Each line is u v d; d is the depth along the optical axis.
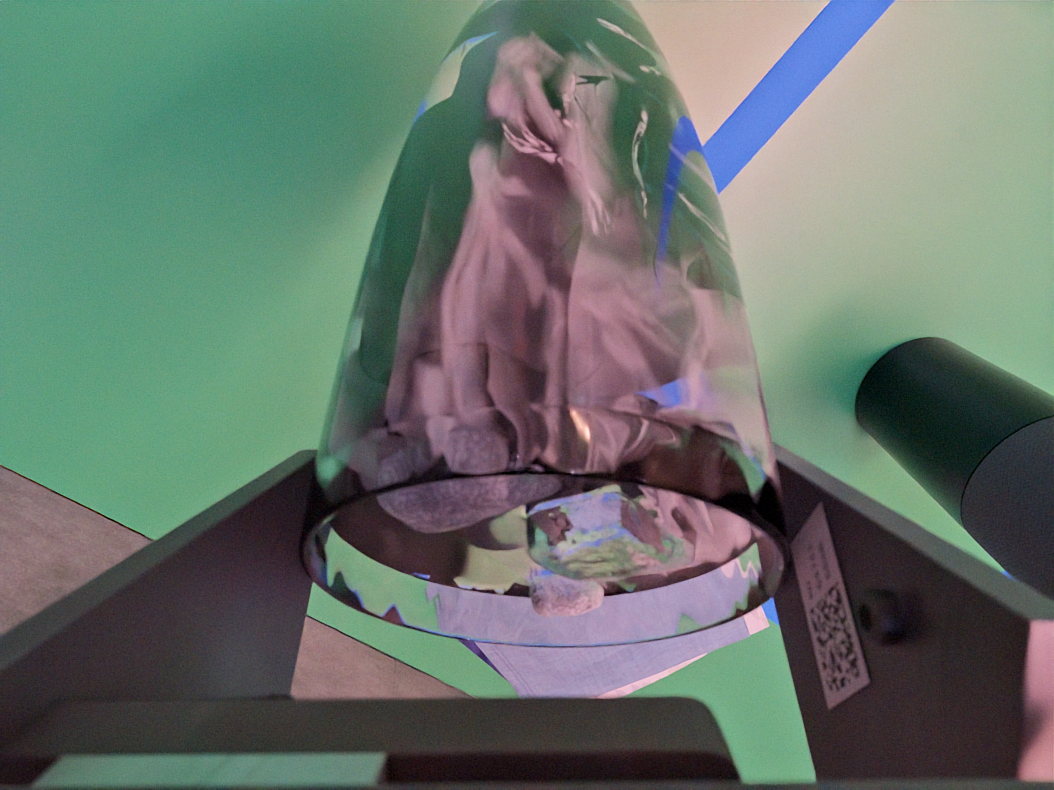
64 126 0.275
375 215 0.304
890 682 0.077
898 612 0.074
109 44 0.264
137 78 0.270
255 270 0.309
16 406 0.324
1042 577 0.256
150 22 0.263
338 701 0.055
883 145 0.316
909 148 0.318
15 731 0.051
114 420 0.333
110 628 0.063
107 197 0.288
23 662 0.052
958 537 0.431
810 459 0.391
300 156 0.290
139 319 0.312
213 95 0.276
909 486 0.408
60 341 0.313
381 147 0.292
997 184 0.331
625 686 0.434
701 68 0.292
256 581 0.095
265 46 0.271
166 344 0.319
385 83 0.281
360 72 0.278
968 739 0.063
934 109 0.311
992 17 0.297
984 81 0.308
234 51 0.270
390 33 0.273
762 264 0.335
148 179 0.287
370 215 0.304
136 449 0.341
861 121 0.310
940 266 0.347
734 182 0.316
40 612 0.060
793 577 0.106
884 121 0.311
